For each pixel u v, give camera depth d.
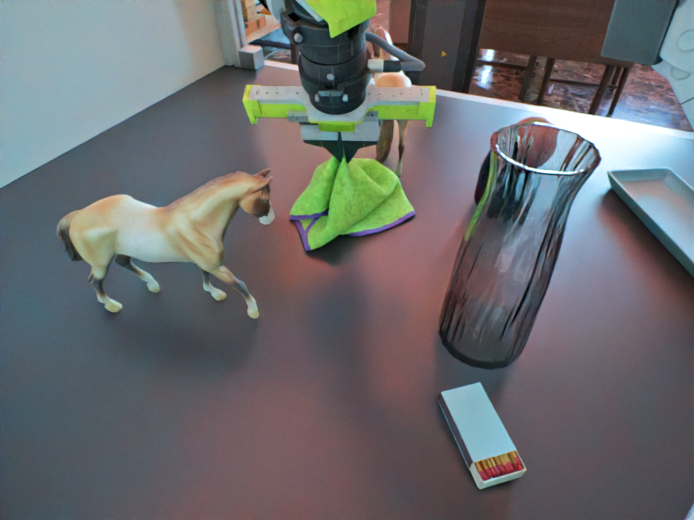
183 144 0.688
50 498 0.312
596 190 0.586
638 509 0.304
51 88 0.626
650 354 0.396
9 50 0.564
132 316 0.434
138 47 0.736
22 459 0.333
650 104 2.383
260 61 0.925
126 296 0.454
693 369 0.384
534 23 1.968
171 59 0.807
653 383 0.375
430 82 1.658
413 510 0.304
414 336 0.413
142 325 0.426
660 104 2.381
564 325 0.421
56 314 0.437
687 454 0.331
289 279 0.469
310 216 0.530
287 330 0.420
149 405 0.364
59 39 0.616
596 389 0.371
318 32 0.317
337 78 0.360
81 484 0.319
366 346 0.405
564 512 0.303
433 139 0.693
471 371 0.385
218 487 0.317
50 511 0.306
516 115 0.752
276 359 0.396
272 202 0.573
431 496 0.311
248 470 0.325
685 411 0.356
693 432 0.343
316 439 0.342
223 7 0.864
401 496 0.311
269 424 0.351
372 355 0.398
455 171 0.624
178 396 0.370
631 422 0.349
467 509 0.305
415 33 1.561
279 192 0.589
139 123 0.743
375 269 0.479
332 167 0.505
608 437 0.341
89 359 0.398
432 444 0.338
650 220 0.512
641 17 0.142
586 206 0.560
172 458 0.332
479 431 0.330
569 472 0.322
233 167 0.637
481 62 2.411
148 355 0.400
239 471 0.325
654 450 0.333
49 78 0.620
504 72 2.742
